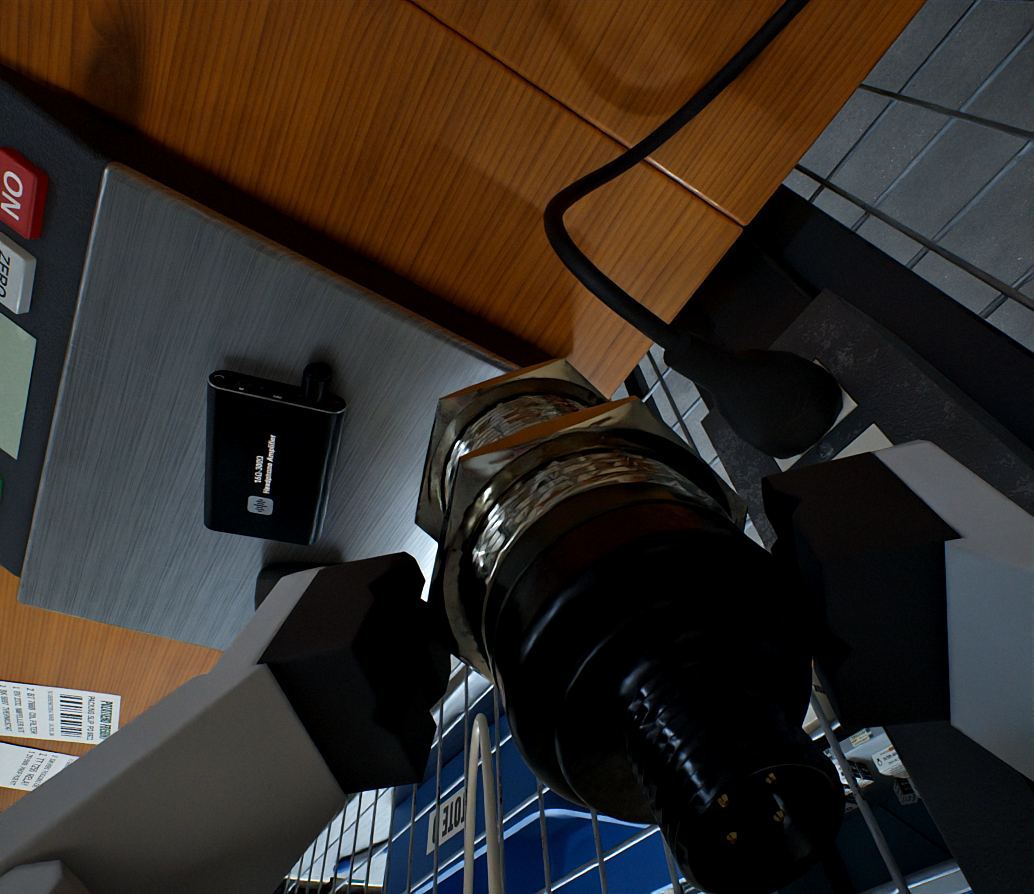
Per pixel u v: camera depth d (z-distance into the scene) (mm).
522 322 336
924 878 186
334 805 57
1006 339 211
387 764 57
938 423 166
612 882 812
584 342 347
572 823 915
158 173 242
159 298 250
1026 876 156
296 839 54
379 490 327
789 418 192
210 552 348
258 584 343
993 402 207
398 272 312
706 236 312
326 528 343
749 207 304
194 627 392
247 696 51
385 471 319
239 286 249
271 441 282
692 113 266
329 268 265
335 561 361
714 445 245
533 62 258
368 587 59
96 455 298
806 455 202
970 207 259
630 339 348
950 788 177
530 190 291
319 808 56
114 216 228
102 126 244
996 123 258
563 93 266
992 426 168
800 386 189
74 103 244
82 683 527
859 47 263
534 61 257
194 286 248
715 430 248
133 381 274
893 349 187
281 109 262
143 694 546
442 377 285
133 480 310
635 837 293
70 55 244
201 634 397
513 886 876
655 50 258
